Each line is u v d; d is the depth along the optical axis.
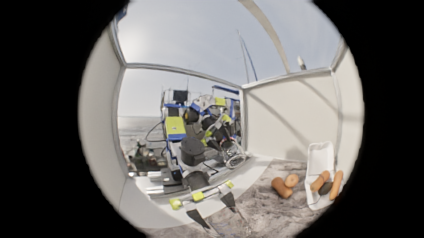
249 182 0.310
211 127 0.316
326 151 0.141
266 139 0.601
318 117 0.278
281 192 0.158
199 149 0.160
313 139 0.294
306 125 0.352
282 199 0.134
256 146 0.670
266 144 0.596
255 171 0.399
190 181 0.136
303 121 0.373
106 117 0.103
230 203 0.110
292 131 0.437
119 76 0.166
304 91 0.361
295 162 0.347
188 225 0.065
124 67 0.178
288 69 0.382
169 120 0.261
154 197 0.133
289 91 0.457
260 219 0.082
